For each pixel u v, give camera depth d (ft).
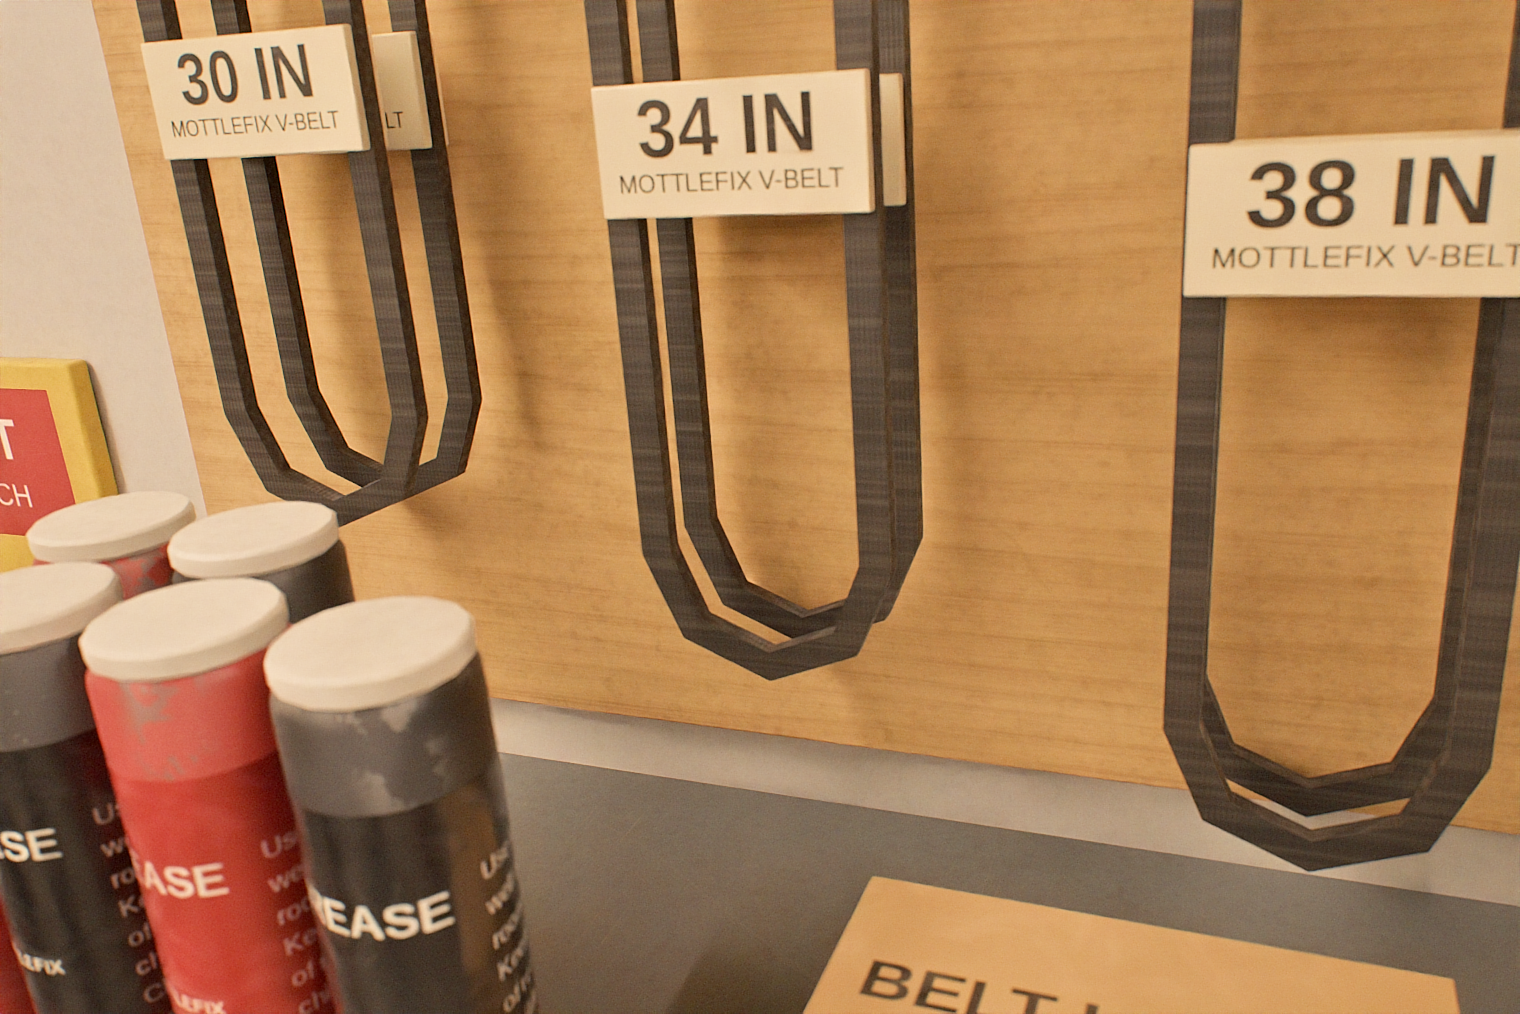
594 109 1.458
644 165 1.459
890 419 1.491
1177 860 1.810
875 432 1.482
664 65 1.563
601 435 1.886
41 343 2.334
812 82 1.358
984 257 1.595
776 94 1.376
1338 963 1.263
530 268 1.835
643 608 1.964
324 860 1.046
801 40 1.587
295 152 1.626
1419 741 1.504
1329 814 1.744
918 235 1.616
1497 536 1.277
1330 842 1.448
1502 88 1.340
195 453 2.196
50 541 1.354
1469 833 1.683
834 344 1.706
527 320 1.866
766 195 1.419
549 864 1.904
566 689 2.073
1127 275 1.540
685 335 1.675
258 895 1.146
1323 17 1.377
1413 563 1.532
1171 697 1.459
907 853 1.869
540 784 2.121
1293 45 1.396
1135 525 1.640
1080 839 1.875
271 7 1.846
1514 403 1.231
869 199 1.379
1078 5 1.460
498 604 2.065
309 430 1.961
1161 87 1.457
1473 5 1.325
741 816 1.990
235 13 1.760
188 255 2.056
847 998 1.263
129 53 1.964
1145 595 1.666
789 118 1.380
